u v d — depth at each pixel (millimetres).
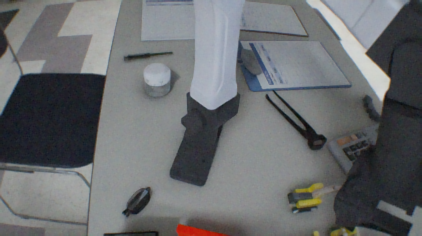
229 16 364
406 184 273
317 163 597
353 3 221
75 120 979
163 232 468
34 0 2494
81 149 909
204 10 366
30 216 1122
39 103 1018
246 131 637
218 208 509
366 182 302
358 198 309
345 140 627
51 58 1885
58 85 1088
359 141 634
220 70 419
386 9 196
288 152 609
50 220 1129
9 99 1002
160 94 673
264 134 636
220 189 536
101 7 2419
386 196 280
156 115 642
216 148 598
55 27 2159
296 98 727
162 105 664
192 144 567
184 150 574
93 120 1002
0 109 1525
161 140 597
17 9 2367
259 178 560
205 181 532
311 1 2953
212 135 550
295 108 702
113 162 549
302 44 900
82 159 887
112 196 501
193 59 791
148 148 581
